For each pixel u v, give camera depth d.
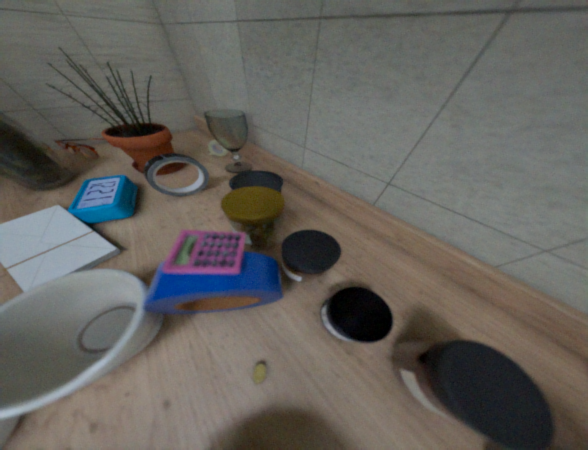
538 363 0.218
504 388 0.139
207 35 0.391
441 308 0.260
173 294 0.143
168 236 0.331
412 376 0.173
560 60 0.134
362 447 0.166
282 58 0.296
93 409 0.175
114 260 0.291
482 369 0.147
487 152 0.191
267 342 0.221
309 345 0.220
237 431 0.169
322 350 0.217
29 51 0.417
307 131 0.351
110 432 0.165
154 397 0.182
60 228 0.317
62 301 0.202
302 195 0.442
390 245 0.341
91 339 0.203
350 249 0.329
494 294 0.258
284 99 0.344
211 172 0.499
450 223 0.261
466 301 0.269
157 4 0.455
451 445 0.169
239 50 0.352
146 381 0.191
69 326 0.205
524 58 0.144
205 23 0.374
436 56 0.176
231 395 0.186
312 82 0.284
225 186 0.454
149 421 0.171
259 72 0.349
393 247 0.337
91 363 0.182
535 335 0.240
